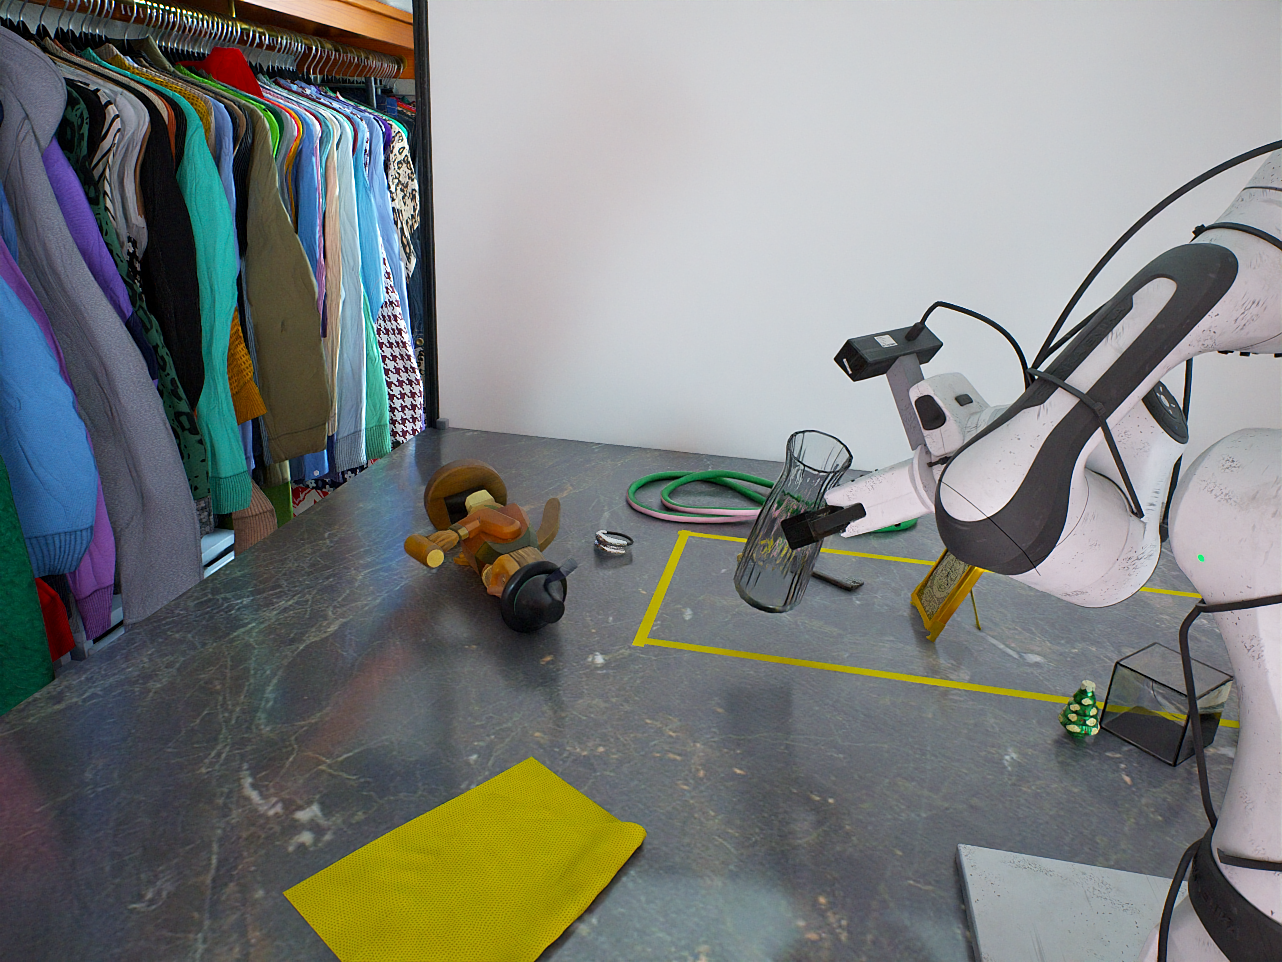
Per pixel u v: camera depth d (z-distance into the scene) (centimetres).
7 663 99.4
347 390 179.2
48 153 106.1
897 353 79.8
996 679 99.2
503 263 164.0
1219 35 132.6
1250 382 147.3
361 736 84.3
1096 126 139.3
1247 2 130.6
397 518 133.1
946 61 140.2
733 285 157.6
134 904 64.9
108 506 119.7
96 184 112.3
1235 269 57.4
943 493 64.1
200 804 74.8
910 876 71.1
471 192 160.8
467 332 169.7
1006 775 83.6
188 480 131.9
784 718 90.3
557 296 164.1
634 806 77.1
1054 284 147.9
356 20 184.6
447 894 66.8
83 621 118.8
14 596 97.4
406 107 224.0
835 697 94.3
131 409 116.3
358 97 201.2
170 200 124.6
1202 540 49.7
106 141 117.3
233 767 79.3
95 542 115.1
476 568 110.9
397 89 241.5
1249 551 47.2
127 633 99.4
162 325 127.2
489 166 158.7
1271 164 60.5
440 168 160.4
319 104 173.0
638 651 101.1
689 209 154.8
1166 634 110.9
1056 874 70.1
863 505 82.2
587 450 167.4
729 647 102.9
